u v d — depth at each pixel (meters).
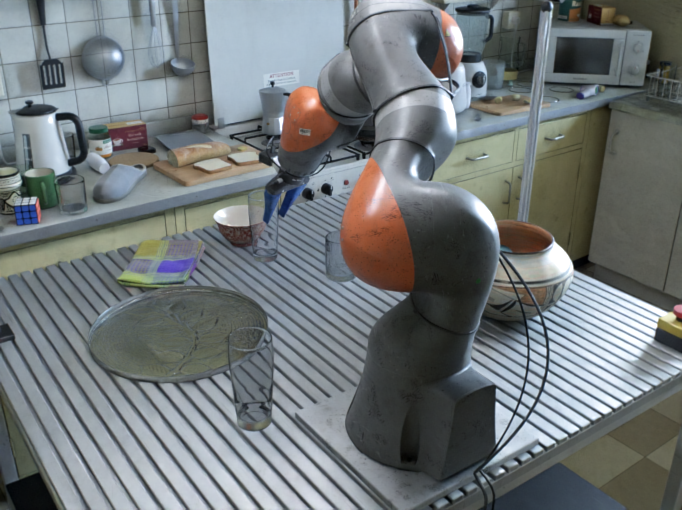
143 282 1.812
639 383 1.467
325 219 2.208
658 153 3.141
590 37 3.380
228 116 2.794
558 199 3.372
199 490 1.199
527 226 1.731
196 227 2.289
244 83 2.793
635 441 2.551
